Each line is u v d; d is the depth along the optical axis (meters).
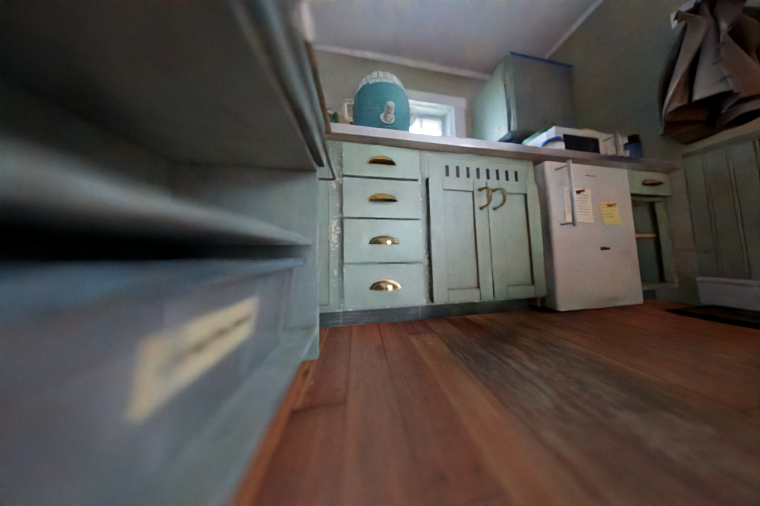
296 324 0.361
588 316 0.582
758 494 0.156
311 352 0.362
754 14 0.565
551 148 0.595
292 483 0.167
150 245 0.302
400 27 1.043
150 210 0.082
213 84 0.188
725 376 0.300
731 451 0.189
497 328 0.500
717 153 0.635
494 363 0.343
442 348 0.400
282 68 0.186
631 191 0.678
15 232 0.137
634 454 0.187
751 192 0.582
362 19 1.005
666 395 0.263
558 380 0.296
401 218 0.512
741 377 0.297
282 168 0.373
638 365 0.332
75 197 0.061
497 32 1.073
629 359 0.350
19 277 0.060
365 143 0.521
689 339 0.425
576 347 0.396
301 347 0.285
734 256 0.609
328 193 0.496
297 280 0.367
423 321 0.559
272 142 0.287
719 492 0.157
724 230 0.625
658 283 0.713
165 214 0.089
